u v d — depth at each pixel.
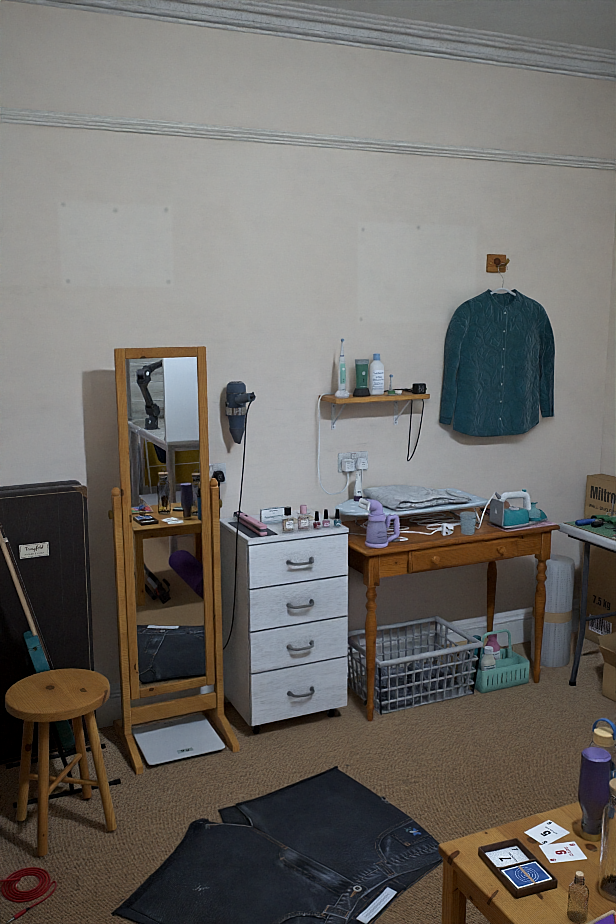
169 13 3.099
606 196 4.085
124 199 3.170
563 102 3.896
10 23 2.919
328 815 2.840
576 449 4.269
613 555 4.126
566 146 3.943
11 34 2.925
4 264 3.037
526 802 2.924
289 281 3.492
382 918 2.375
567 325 4.117
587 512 4.257
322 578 3.342
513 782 3.046
